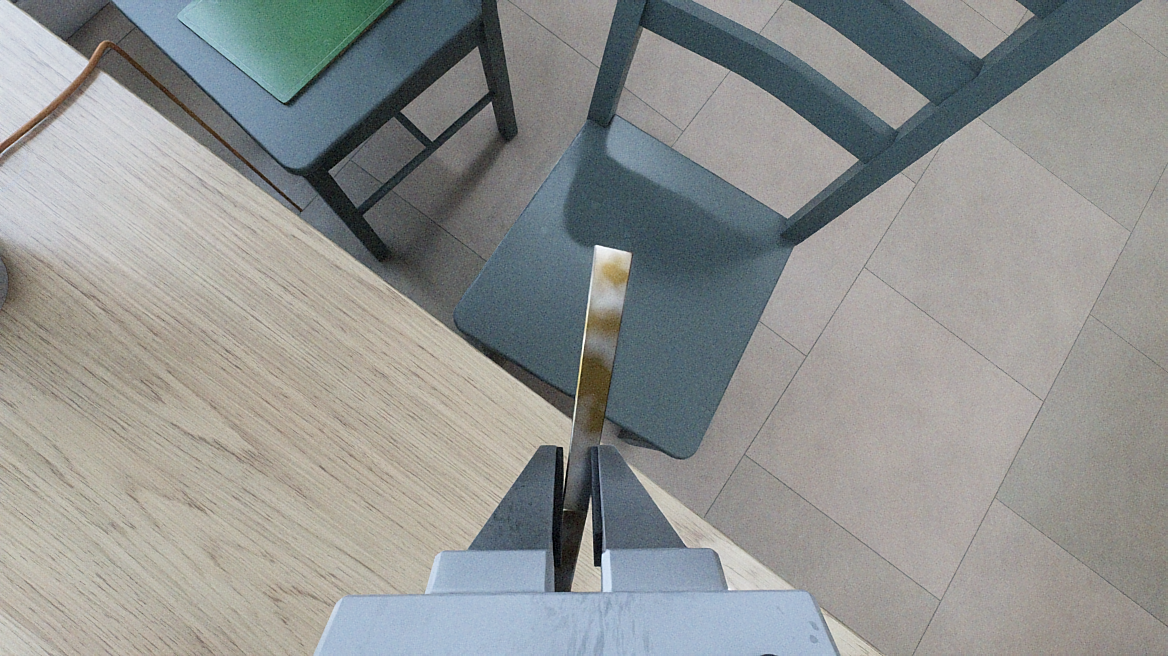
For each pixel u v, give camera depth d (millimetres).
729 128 1368
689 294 806
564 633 83
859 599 1221
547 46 1343
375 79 800
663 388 779
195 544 407
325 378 436
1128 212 1475
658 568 105
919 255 1377
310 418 430
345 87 793
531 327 770
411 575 421
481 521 434
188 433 418
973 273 1387
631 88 1353
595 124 831
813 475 1253
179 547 405
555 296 781
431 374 447
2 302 416
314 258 450
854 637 455
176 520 408
